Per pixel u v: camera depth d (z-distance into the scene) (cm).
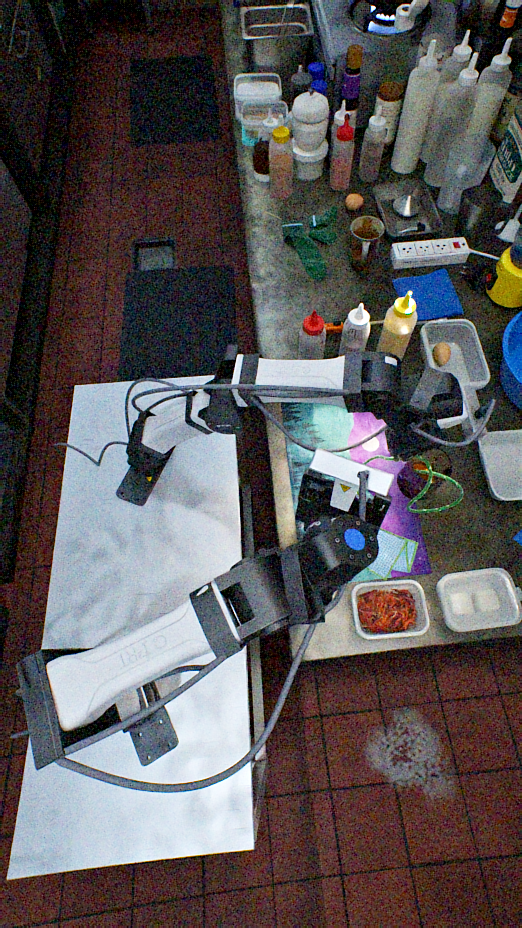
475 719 149.3
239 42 174.0
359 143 149.0
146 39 323.0
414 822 138.4
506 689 152.8
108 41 322.0
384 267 126.3
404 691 152.8
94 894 132.6
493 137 138.8
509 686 153.2
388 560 90.9
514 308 119.8
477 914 130.3
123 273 233.2
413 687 153.3
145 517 99.0
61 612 90.9
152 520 98.7
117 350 213.0
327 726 148.8
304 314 119.7
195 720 82.9
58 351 213.1
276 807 140.1
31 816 77.4
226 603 48.3
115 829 76.5
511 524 95.6
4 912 131.7
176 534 97.3
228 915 130.3
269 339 116.4
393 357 65.3
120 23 331.1
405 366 112.5
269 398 69.5
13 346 204.5
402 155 137.9
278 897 131.7
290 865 134.5
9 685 154.8
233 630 44.6
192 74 305.0
